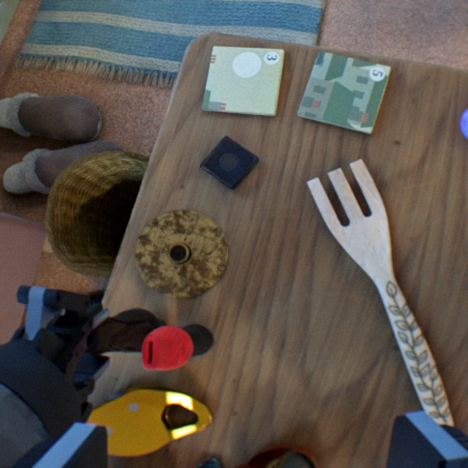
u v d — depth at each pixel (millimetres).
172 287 538
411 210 490
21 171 1162
